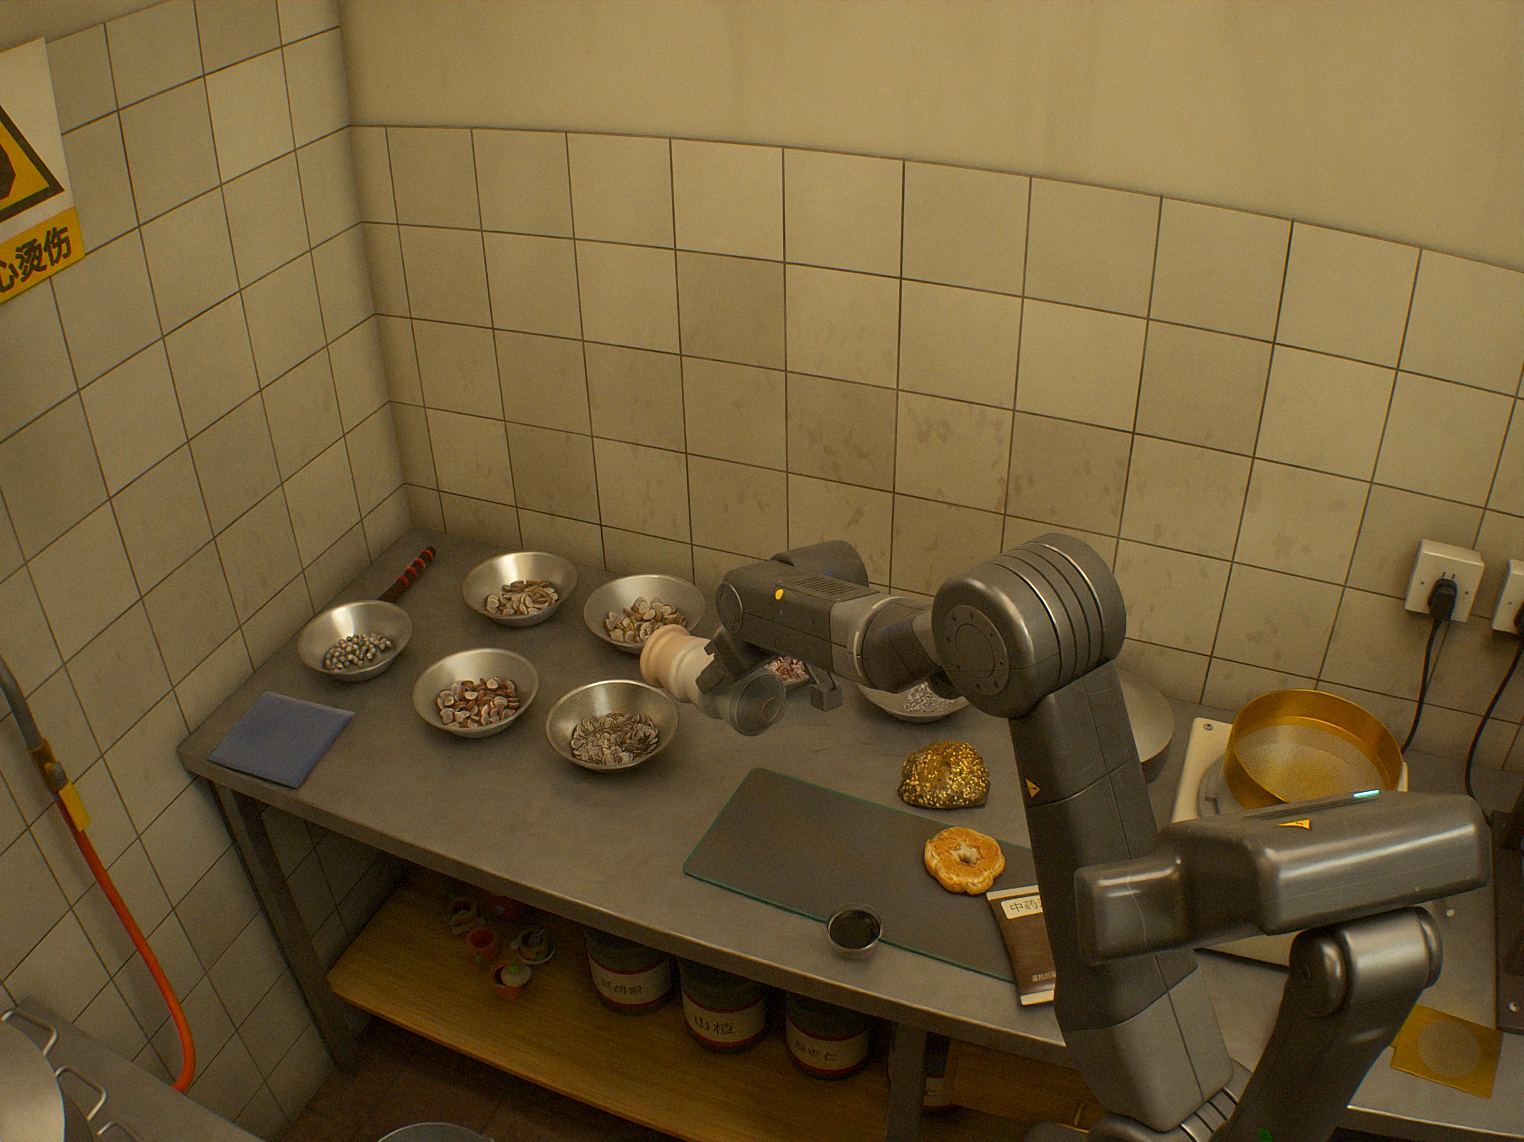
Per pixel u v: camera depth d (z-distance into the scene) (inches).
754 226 60.24
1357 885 15.70
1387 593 57.45
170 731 62.49
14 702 48.61
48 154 46.55
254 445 64.91
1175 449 58.13
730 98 57.23
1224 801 51.05
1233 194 50.73
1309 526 57.37
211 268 58.60
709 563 72.98
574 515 74.95
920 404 62.21
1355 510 55.93
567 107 60.59
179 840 64.34
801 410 65.03
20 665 51.59
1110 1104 33.96
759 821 58.84
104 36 47.59
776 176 58.32
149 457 57.50
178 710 62.87
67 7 45.30
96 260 51.18
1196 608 62.30
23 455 49.64
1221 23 46.81
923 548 66.81
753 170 58.58
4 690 48.22
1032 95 51.85
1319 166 48.45
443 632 71.37
